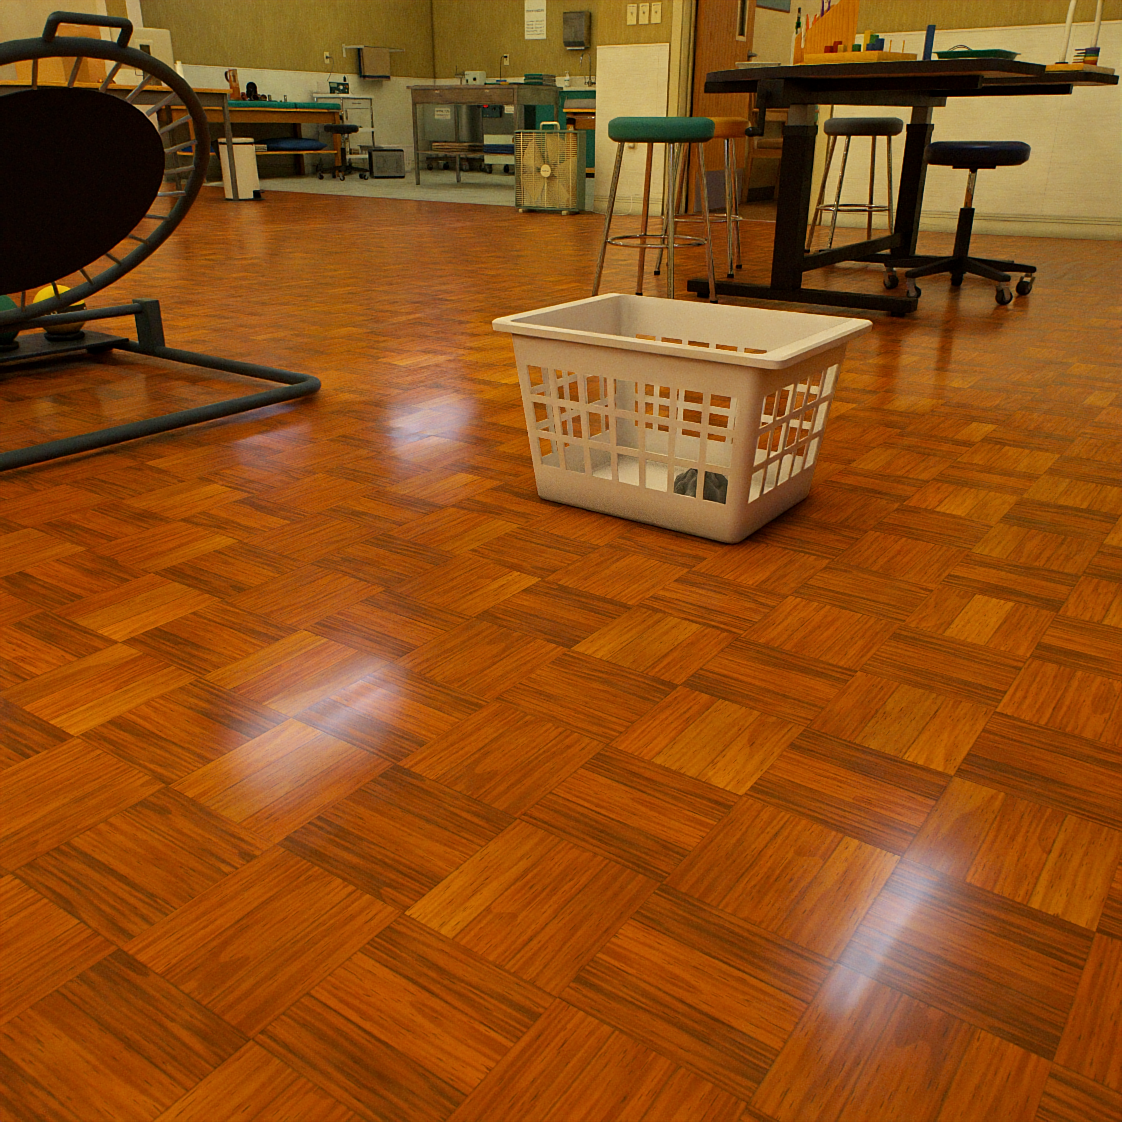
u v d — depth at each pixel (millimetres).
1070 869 912
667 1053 729
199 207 7403
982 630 1336
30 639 1298
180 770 1039
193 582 1459
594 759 1060
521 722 1124
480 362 2798
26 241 2225
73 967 801
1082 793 1015
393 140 12781
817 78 3355
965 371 2720
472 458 2003
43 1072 715
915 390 2527
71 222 2257
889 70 2989
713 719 1132
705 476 1739
